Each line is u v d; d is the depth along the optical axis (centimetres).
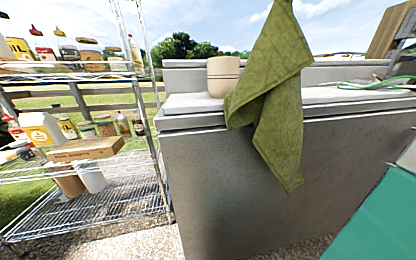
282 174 27.4
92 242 79.8
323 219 60.5
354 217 6.9
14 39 56.5
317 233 66.6
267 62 21.6
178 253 73.7
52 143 76.0
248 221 47.6
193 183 33.7
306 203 50.5
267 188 41.1
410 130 43.2
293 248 74.6
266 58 21.7
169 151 28.1
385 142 43.3
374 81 50.4
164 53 4928.0
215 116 28.0
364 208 6.5
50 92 257.7
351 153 42.1
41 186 122.2
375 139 41.4
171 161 29.3
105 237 82.1
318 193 49.0
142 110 52.5
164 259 71.5
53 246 78.3
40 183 127.3
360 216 6.6
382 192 5.8
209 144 29.4
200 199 36.9
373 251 6.1
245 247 56.6
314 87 57.4
